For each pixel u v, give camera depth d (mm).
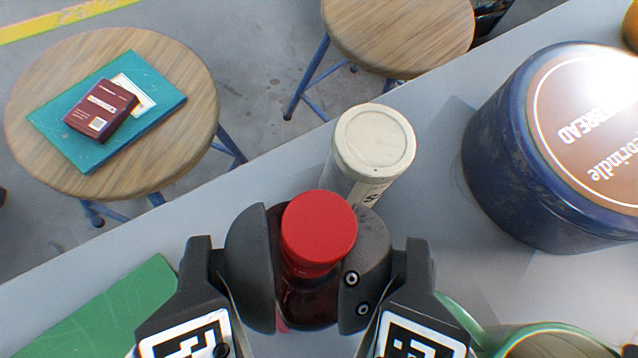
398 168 210
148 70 618
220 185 283
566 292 286
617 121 259
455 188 306
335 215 98
